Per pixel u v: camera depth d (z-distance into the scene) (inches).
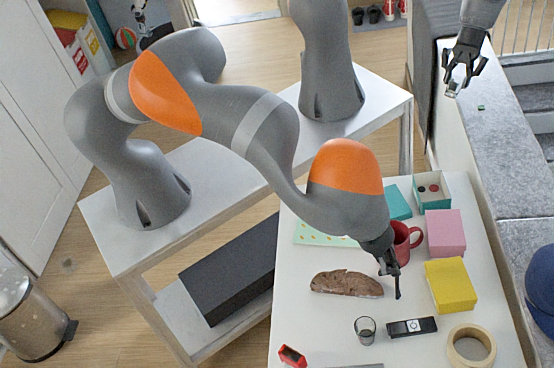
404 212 51.00
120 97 40.97
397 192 53.12
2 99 88.21
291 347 43.75
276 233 78.37
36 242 93.69
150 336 80.58
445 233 46.73
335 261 49.40
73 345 82.12
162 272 89.62
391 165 98.05
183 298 77.62
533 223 45.45
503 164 51.25
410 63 110.54
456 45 56.04
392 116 65.55
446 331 42.14
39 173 96.80
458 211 48.29
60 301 89.28
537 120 113.42
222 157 63.85
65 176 104.65
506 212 46.89
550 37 108.77
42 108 99.55
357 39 134.76
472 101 59.31
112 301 87.08
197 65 35.68
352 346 42.76
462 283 42.71
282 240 52.59
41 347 79.23
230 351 76.02
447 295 42.17
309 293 47.33
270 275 74.09
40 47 100.69
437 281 43.29
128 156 51.24
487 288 44.25
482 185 52.73
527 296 40.55
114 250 55.73
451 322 42.62
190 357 70.29
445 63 57.18
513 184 49.13
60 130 104.83
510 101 58.02
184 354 67.74
